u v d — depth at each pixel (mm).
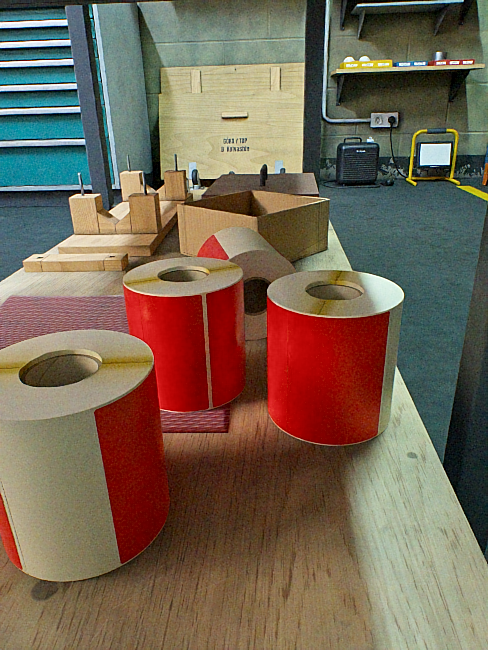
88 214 901
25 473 238
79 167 2325
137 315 389
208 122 2721
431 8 2501
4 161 2335
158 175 3021
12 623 247
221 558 279
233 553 282
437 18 2581
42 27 2098
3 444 233
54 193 2412
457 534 289
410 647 231
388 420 386
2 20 2097
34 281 739
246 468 347
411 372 858
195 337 384
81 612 251
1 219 2171
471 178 2890
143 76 2770
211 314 382
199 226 796
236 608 251
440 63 2463
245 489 328
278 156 2721
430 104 2772
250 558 278
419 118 2805
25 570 272
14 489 244
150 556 281
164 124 2737
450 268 1376
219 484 333
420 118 2804
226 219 748
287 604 252
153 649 233
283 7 2628
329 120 2816
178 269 434
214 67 2745
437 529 293
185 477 340
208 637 238
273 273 508
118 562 273
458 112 2780
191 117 2723
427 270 1365
